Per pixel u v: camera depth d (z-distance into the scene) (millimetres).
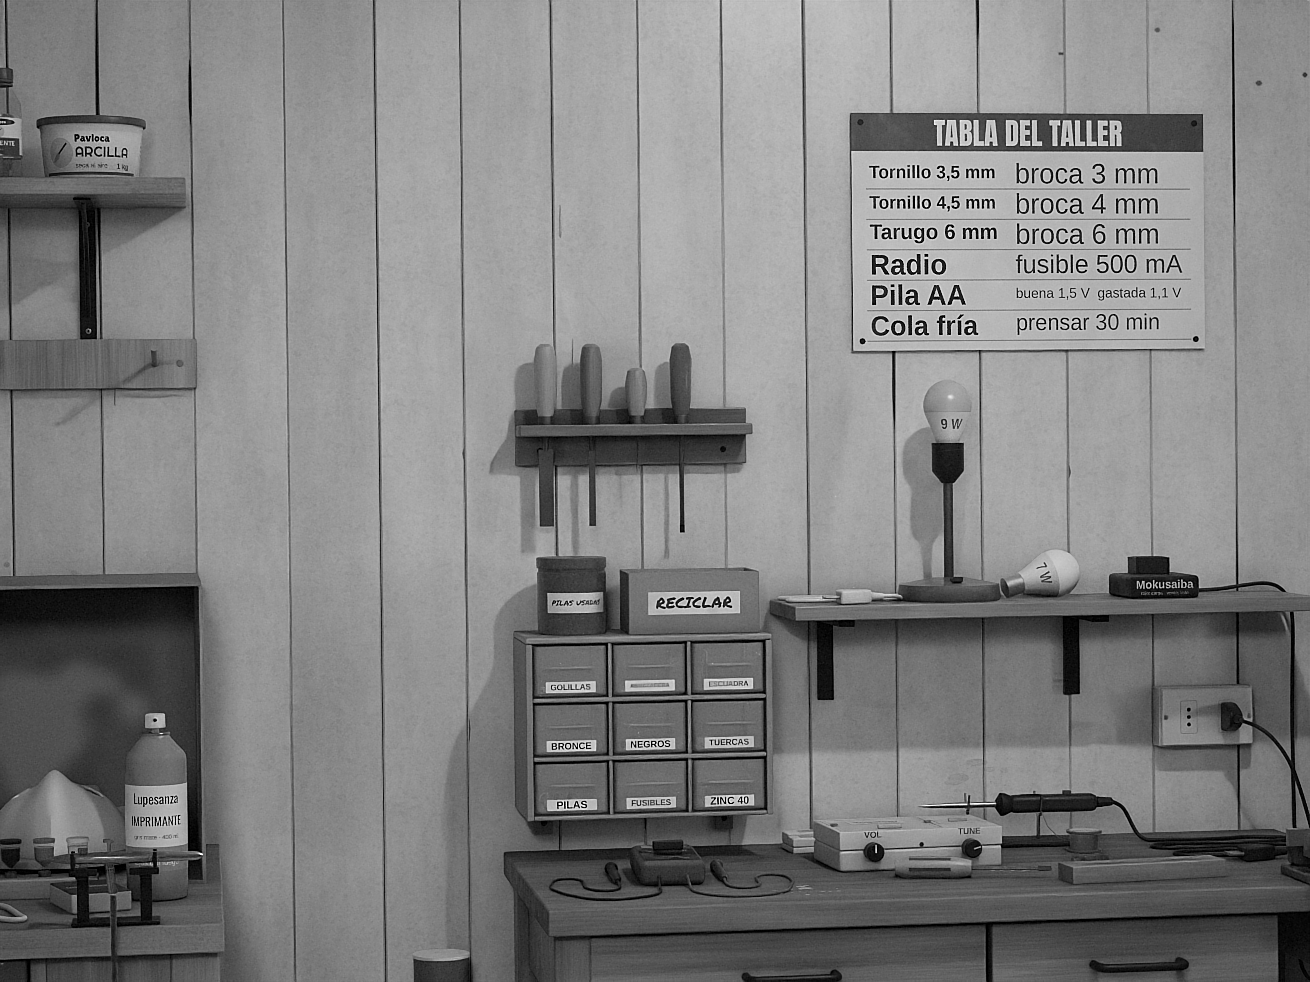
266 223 3873
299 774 3888
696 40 3946
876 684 3992
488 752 3922
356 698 3897
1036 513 4018
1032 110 4009
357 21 3884
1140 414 4036
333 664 3892
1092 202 4016
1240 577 4058
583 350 3885
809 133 3968
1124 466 4034
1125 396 4032
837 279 3976
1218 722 4019
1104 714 4035
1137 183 4024
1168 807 4049
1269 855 3765
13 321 3830
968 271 3994
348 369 3889
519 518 3923
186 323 3861
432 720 3911
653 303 3943
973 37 3997
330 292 3885
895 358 3989
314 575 3887
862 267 3974
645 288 3941
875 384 3986
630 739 3791
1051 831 4027
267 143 3871
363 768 3900
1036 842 3909
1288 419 4065
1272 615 4065
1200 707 4015
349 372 3890
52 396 3838
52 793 3566
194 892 3456
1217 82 4044
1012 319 4003
